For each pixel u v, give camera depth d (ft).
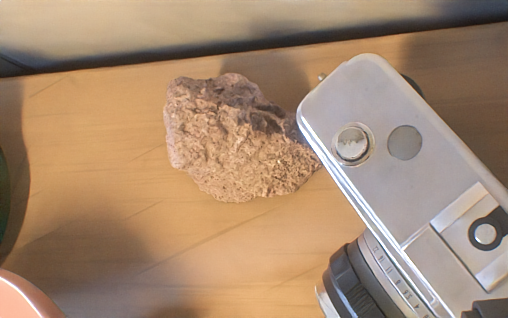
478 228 0.688
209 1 1.024
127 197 1.082
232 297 0.992
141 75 1.113
